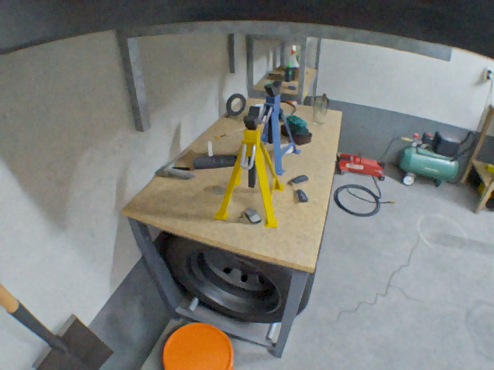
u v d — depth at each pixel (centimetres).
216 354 92.7
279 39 142.2
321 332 121.5
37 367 46.1
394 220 184.1
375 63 201.8
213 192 87.4
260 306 111.8
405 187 216.1
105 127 68.1
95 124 64.4
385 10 11.5
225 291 119.6
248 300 115.9
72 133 57.9
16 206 46.4
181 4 15.2
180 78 96.7
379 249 163.1
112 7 16.5
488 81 165.3
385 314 125.7
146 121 79.6
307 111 143.8
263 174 71.6
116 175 76.4
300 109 146.2
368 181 224.2
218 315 131.4
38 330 46.4
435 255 154.4
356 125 240.5
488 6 8.4
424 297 130.6
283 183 90.8
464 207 191.1
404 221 182.6
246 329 124.9
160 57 82.5
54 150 53.9
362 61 205.3
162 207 81.6
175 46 88.3
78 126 59.2
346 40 46.1
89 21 18.1
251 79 163.0
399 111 216.3
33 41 22.4
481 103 178.1
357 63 208.0
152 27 58.4
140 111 75.8
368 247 165.2
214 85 124.2
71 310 64.9
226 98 140.6
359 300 134.6
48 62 46.4
